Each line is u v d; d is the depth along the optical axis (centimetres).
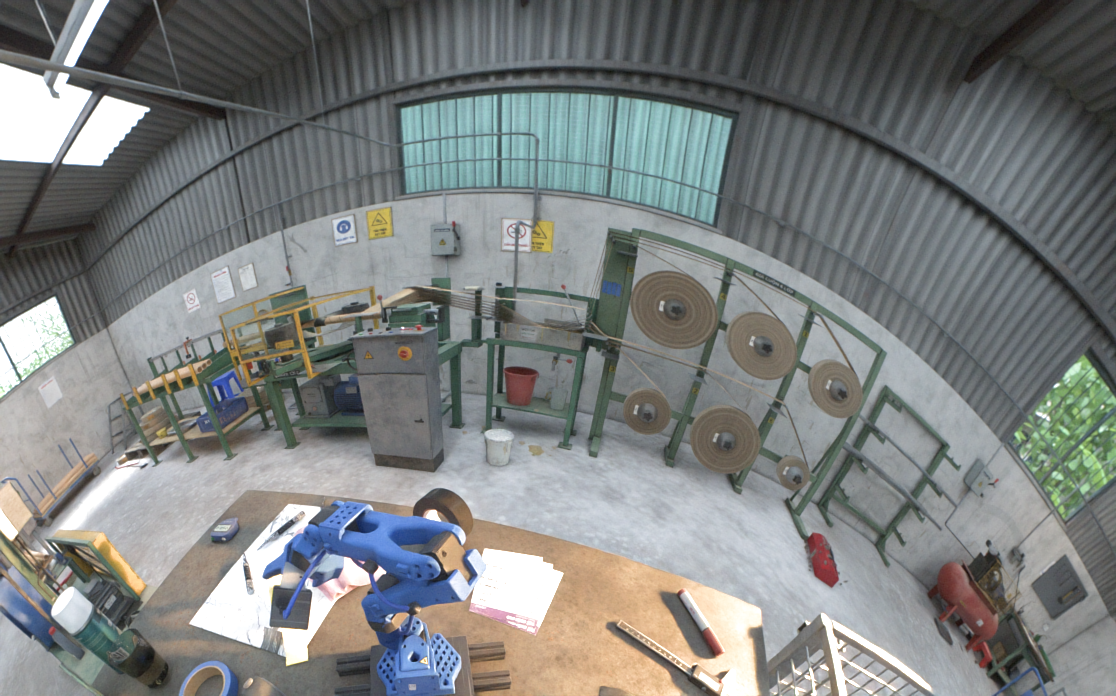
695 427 187.2
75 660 124.1
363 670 51.5
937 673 146.5
